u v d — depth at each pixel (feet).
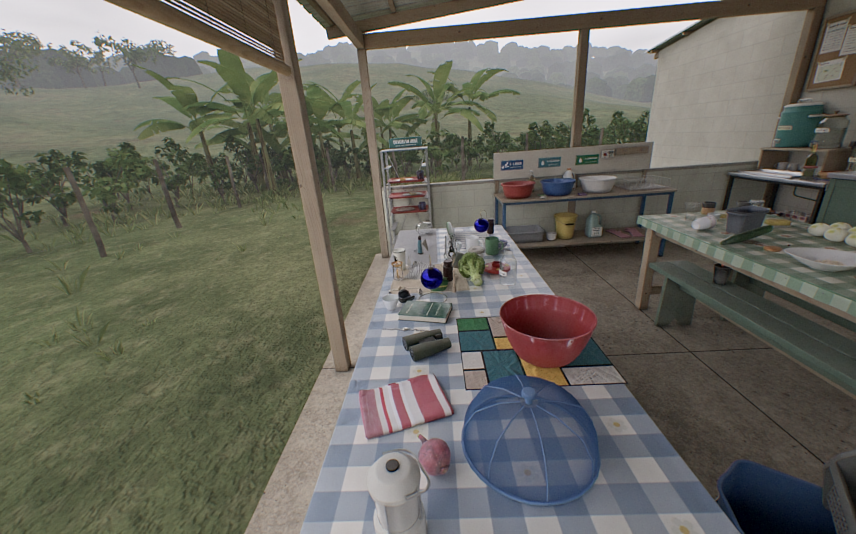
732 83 14.917
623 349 7.630
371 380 3.483
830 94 11.296
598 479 2.342
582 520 2.107
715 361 7.039
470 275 5.512
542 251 14.046
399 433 2.831
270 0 5.026
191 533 4.697
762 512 3.615
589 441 2.327
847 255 5.144
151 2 2.740
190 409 6.986
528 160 13.102
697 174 13.227
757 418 5.661
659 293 9.062
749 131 14.253
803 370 6.615
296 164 6.060
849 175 9.193
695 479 2.294
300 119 5.798
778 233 6.709
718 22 15.447
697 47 16.726
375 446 2.728
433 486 2.382
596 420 2.809
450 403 3.105
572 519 2.117
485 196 13.720
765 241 6.352
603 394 3.072
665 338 7.897
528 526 2.098
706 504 2.142
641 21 11.537
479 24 11.678
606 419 2.811
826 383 6.263
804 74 11.952
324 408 6.599
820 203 10.097
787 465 4.879
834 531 3.284
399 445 2.720
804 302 6.815
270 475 5.331
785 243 6.185
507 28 11.699
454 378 3.419
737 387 6.330
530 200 11.927
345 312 10.268
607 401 2.991
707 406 5.969
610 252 13.367
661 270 7.998
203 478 5.479
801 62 11.828
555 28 11.666
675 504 2.155
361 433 2.860
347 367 7.577
